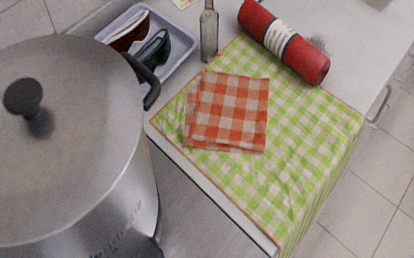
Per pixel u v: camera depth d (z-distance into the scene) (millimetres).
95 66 458
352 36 894
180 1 959
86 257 425
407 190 1693
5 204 362
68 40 490
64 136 399
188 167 702
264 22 831
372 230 1592
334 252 1542
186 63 845
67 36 497
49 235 354
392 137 1846
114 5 894
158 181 686
